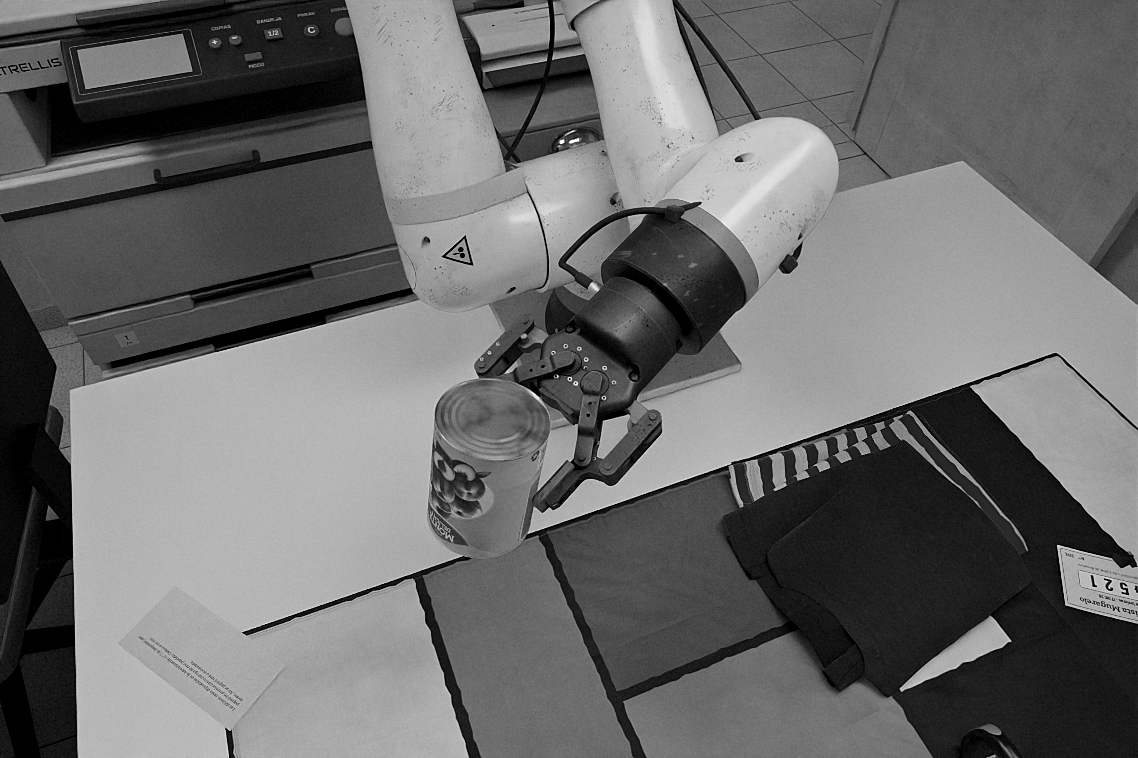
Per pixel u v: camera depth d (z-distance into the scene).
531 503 0.560
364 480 0.894
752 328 1.054
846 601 0.789
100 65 1.028
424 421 0.947
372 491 0.885
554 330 0.998
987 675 0.765
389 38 0.711
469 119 0.748
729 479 0.886
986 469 0.917
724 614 0.800
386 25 0.707
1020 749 0.723
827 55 3.008
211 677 0.749
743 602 0.808
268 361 1.003
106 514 0.861
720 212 0.585
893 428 0.914
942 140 2.274
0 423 1.021
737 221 0.585
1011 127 2.045
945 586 0.791
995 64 2.044
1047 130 1.949
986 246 1.168
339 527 0.855
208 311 1.396
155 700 0.738
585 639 0.781
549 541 0.848
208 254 1.315
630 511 0.873
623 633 0.785
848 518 0.837
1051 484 0.905
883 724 0.734
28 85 1.058
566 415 0.589
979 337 1.051
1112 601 0.815
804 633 0.766
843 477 0.869
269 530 0.852
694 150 0.691
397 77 0.722
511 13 1.468
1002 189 2.120
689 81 0.724
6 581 0.989
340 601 0.801
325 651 0.769
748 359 1.019
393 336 1.034
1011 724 0.737
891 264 1.139
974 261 1.146
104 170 1.154
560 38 1.445
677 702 0.744
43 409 1.160
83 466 0.899
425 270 0.794
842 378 1.001
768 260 0.603
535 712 0.736
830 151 0.612
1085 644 0.786
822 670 0.765
